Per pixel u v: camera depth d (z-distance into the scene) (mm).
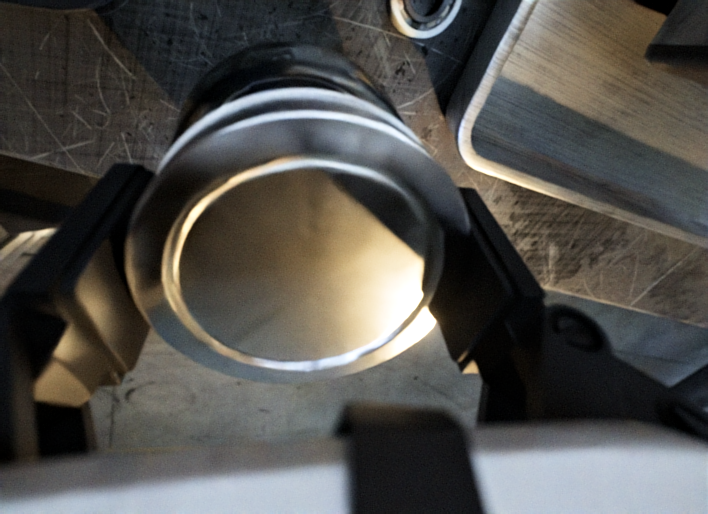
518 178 178
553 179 194
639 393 58
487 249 71
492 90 184
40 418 53
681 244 301
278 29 153
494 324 70
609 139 218
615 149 223
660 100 208
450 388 2180
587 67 187
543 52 178
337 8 152
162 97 160
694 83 205
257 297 71
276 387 1816
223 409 1847
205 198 57
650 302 349
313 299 74
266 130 51
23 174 750
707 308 377
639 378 61
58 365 51
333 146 54
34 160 166
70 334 53
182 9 142
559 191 189
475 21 166
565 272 295
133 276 61
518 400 69
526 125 201
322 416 2086
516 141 206
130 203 66
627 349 2322
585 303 1898
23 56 143
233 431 1999
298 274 69
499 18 151
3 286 1169
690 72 158
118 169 71
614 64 189
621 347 2289
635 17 176
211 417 1871
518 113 195
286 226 62
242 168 56
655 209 256
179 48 150
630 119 212
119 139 167
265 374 85
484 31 161
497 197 232
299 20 152
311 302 75
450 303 85
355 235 66
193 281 65
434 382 2096
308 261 68
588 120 207
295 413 2008
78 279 51
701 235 237
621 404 50
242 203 58
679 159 239
